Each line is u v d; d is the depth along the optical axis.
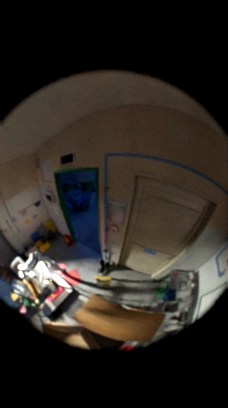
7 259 0.634
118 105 0.329
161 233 0.904
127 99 0.220
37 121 0.250
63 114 0.355
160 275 1.197
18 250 1.306
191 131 0.191
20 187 1.295
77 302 0.870
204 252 0.513
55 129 0.638
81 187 6.144
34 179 1.666
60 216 1.885
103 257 1.802
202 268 0.504
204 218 0.495
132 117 0.384
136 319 0.274
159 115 0.264
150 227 0.948
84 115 0.490
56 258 1.757
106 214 1.062
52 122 0.426
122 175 0.733
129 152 0.593
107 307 0.462
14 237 1.223
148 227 0.963
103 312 0.398
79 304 0.835
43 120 0.296
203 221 0.505
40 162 1.353
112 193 0.880
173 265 0.909
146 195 0.807
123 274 1.577
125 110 0.353
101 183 0.883
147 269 1.441
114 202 0.908
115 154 0.599
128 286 1.295
